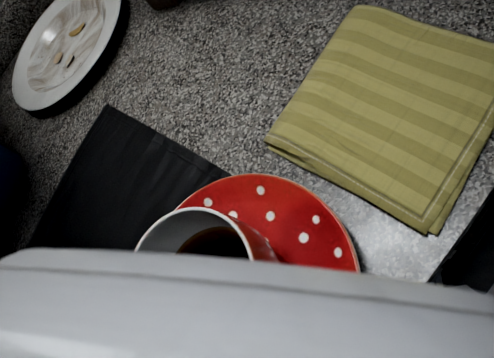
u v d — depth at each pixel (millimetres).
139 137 359
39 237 385
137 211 333
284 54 314
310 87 282
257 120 306
